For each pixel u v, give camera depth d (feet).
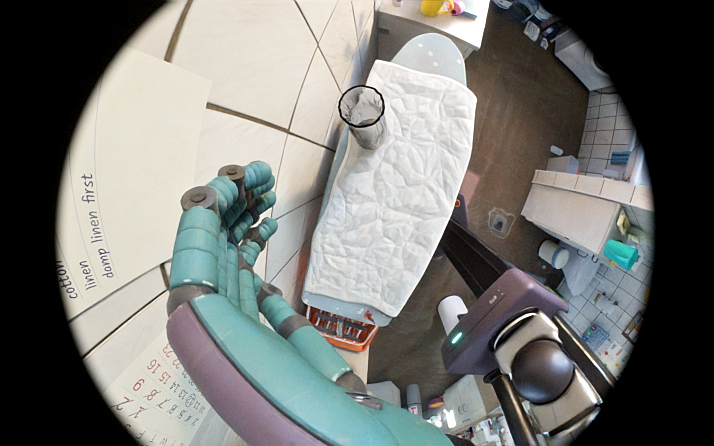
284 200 1.095
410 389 7.056
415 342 6.013
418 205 1.513
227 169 0.206
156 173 0.257
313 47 0.607
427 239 1.582
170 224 0.340
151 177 0.246
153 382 0.262
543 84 2.535
